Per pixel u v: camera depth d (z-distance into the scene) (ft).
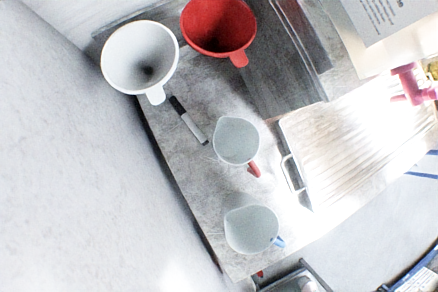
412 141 1.716
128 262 0.529
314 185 1.697
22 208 0.281
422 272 4.767
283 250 1.692
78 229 0.403
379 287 5.164
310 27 0.655
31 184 0.325
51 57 0.575
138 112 1.727
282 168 1.547
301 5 0.637
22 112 0.368
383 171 1.790
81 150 0.576
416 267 4.955
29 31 0.480
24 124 0.364
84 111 0.701
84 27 0.757
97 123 0.783
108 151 0.782
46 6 0.547
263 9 0.861
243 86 1.633
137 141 1.295
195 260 1.214
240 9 0.867
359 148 1.644
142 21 0.791
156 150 1.777
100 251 0.438
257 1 0.865
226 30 0.971
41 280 0.249
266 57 1.092
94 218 0.486
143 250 0.660
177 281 0.777
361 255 5.059
